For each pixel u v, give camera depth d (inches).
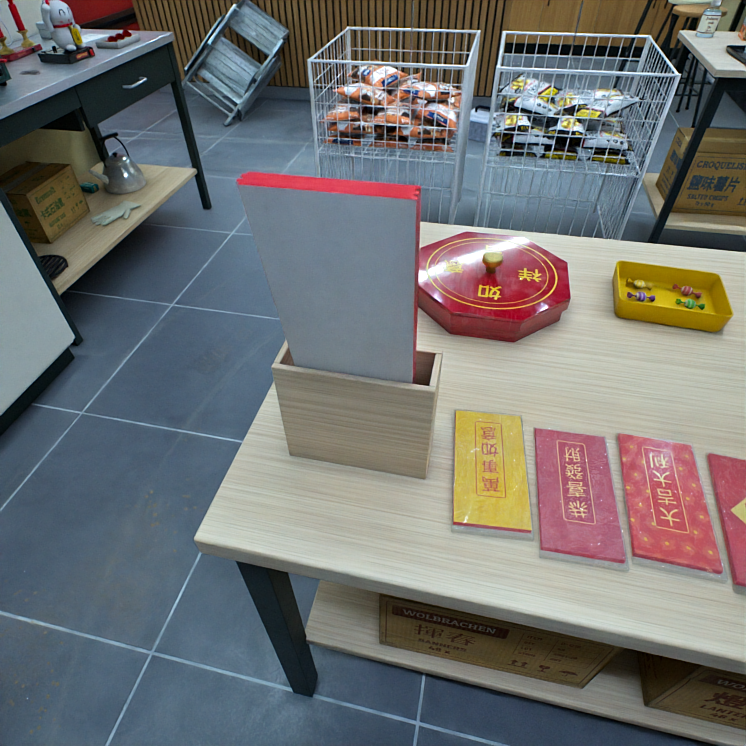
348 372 21.15
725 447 25.91
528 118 78.22
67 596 49.25
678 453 25.29
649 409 27.83
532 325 31.42
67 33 70.70
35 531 54.28
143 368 72.33
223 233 99.88
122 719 41.91
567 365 30.44
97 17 188.56
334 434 23.85
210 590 49.44
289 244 15.72
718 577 21.14
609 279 36.84
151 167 101.91
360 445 23.99
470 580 21.21
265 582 26.83
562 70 68.48
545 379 29.62
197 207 108.09
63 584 50.10
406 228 14.21
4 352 59.94
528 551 22.08
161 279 88.57
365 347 19.39
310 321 18.78
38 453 61.75
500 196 109.53
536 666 33.27
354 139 81.19
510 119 78.15
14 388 62.03
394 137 82.81
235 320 79.93
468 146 130.25
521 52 197.44
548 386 29.21
